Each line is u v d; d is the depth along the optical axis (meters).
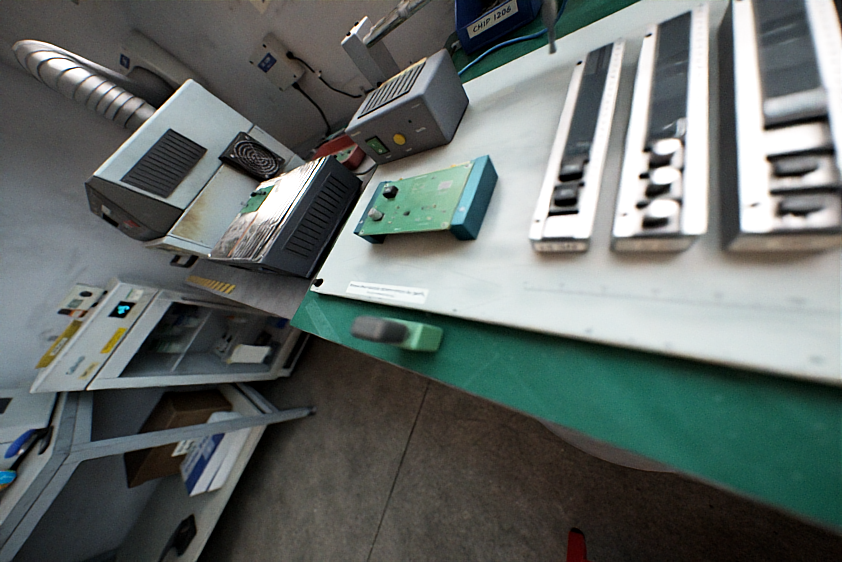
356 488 0.903
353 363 1.196
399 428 0.923
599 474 0.603
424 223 0.178
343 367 1.219
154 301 0.876
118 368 0.829
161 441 0.749
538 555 0.594
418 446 0.857
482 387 0.144
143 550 1.064
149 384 0.894
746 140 0.102
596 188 0.128
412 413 0.923
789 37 0.113
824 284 0.087
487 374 0.146
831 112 0.092
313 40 0.538
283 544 0.951
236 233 0.439
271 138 0.582
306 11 0.487
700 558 0.481
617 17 0.212
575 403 0.118
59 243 0.957
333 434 1.066
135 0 0.537
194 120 0.473
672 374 0.106
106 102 0.443
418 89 0.216
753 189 0.094
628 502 0.559
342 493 0.922
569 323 0.123
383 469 0.884
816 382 0.087
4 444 0.691
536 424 0.713
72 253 0.983
